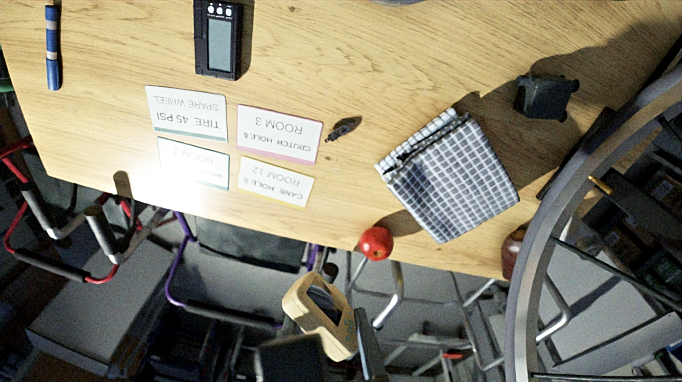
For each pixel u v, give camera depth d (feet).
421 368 9.131
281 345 0.281
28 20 0.883
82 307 3.761
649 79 0.915
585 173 0.960
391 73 1.028
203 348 6.280
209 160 1.316
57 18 0.878
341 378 9.058
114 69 1.038
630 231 4.259
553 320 2.782
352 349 0.747
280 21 0.927
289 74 1.049
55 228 1.656
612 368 2.685
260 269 6.173
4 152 2.110
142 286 4.697
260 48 0.989
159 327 6.687
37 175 2.430
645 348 2.313
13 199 4.440
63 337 3.321
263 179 1.374
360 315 0.794
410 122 1.151
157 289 7.208
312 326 0.746
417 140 1.126
